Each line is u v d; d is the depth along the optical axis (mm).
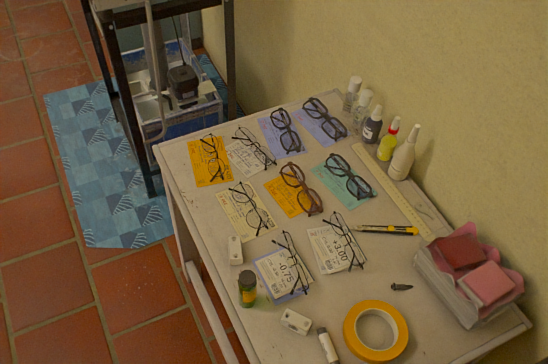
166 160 1098
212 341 1509
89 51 2307
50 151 1937
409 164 1042
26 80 2171
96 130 2008
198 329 1532
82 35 2375
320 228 1006
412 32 962
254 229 998
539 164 791
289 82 1584
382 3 1016
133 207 1790
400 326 864
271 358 845
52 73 2205
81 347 1481
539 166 792
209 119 1718
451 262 886
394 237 1002
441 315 905
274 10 1503
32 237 1701
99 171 1882
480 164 914
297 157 1119
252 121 1181
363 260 940
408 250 985
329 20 1230
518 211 867
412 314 903
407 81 1028
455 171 985
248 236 987
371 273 950
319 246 972
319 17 1270
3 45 2307
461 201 1000
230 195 1046
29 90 2134
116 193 1824
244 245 976
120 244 1696
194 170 1083
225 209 1024
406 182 1089
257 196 1048
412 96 1029
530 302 917
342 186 1073
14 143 1953
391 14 1001
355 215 1030
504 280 869
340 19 1182
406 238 1001
